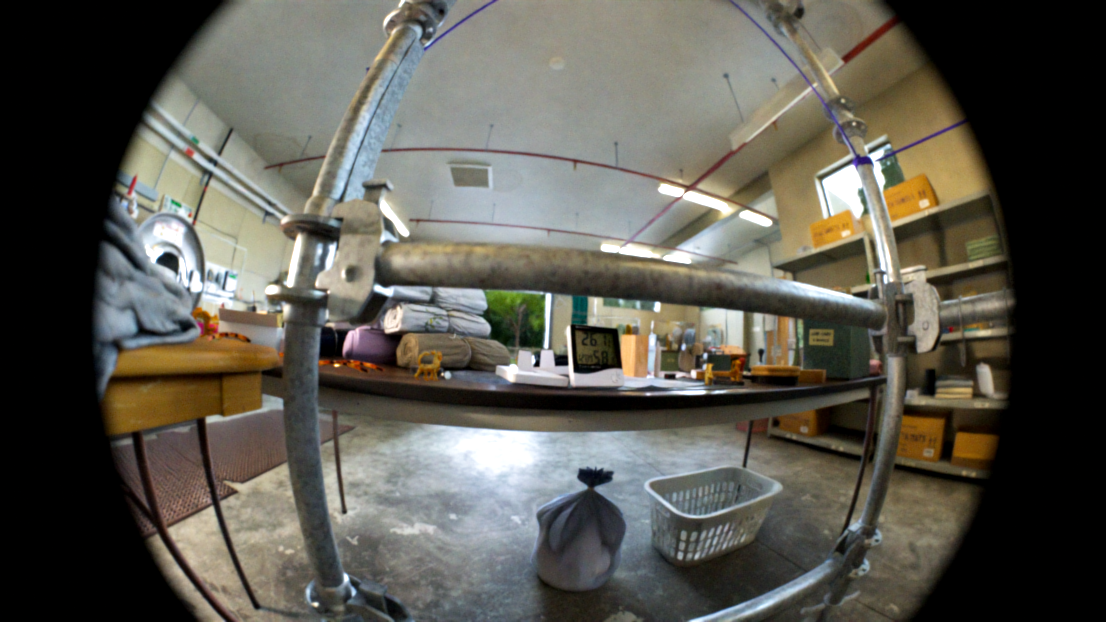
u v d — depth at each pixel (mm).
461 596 653
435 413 402
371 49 1559
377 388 378
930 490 543
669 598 656
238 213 2410
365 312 318
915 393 959
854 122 378
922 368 1076
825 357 677
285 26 884
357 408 381
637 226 5498
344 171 305
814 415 1953
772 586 574
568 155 3480
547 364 614
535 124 2899
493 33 1646
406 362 589
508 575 798
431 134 2989
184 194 1313
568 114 2709
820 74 414
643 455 2221
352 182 323
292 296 248
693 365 1061
